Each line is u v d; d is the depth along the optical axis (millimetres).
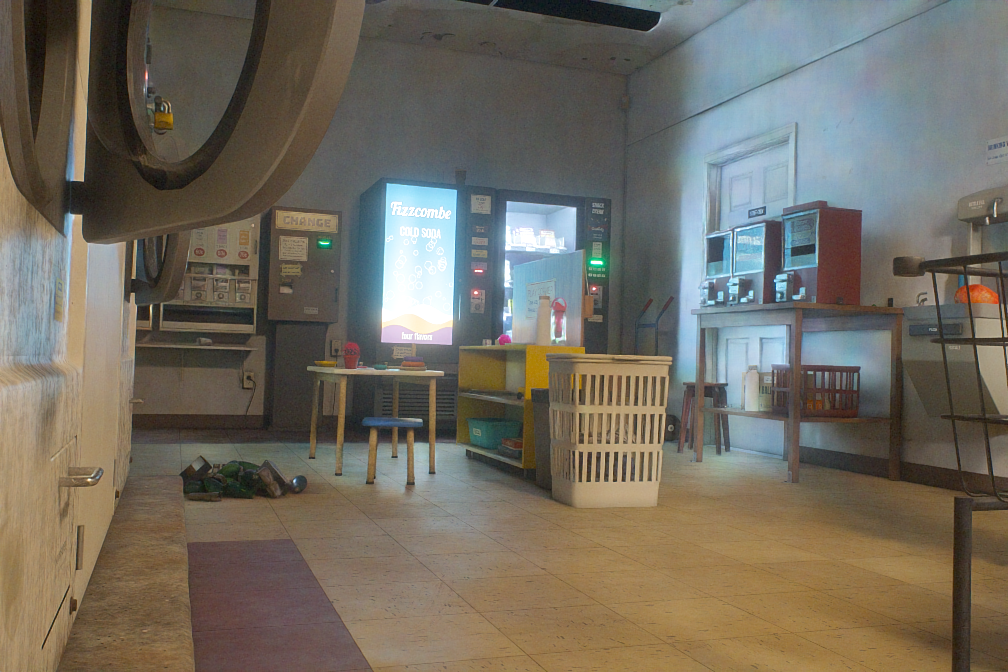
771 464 5437
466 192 6620
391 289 6424
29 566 678
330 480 4168
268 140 667
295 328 6748
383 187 6417
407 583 2318
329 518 3202
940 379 4166
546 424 4078
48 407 745
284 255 6623
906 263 1237
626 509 3597
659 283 7344
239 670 1650
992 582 2534
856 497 4139
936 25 4737
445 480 4285
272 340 6910
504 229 6711
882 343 5007
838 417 4818
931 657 1850
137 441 5659
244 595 2158
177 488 2190
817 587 2410
